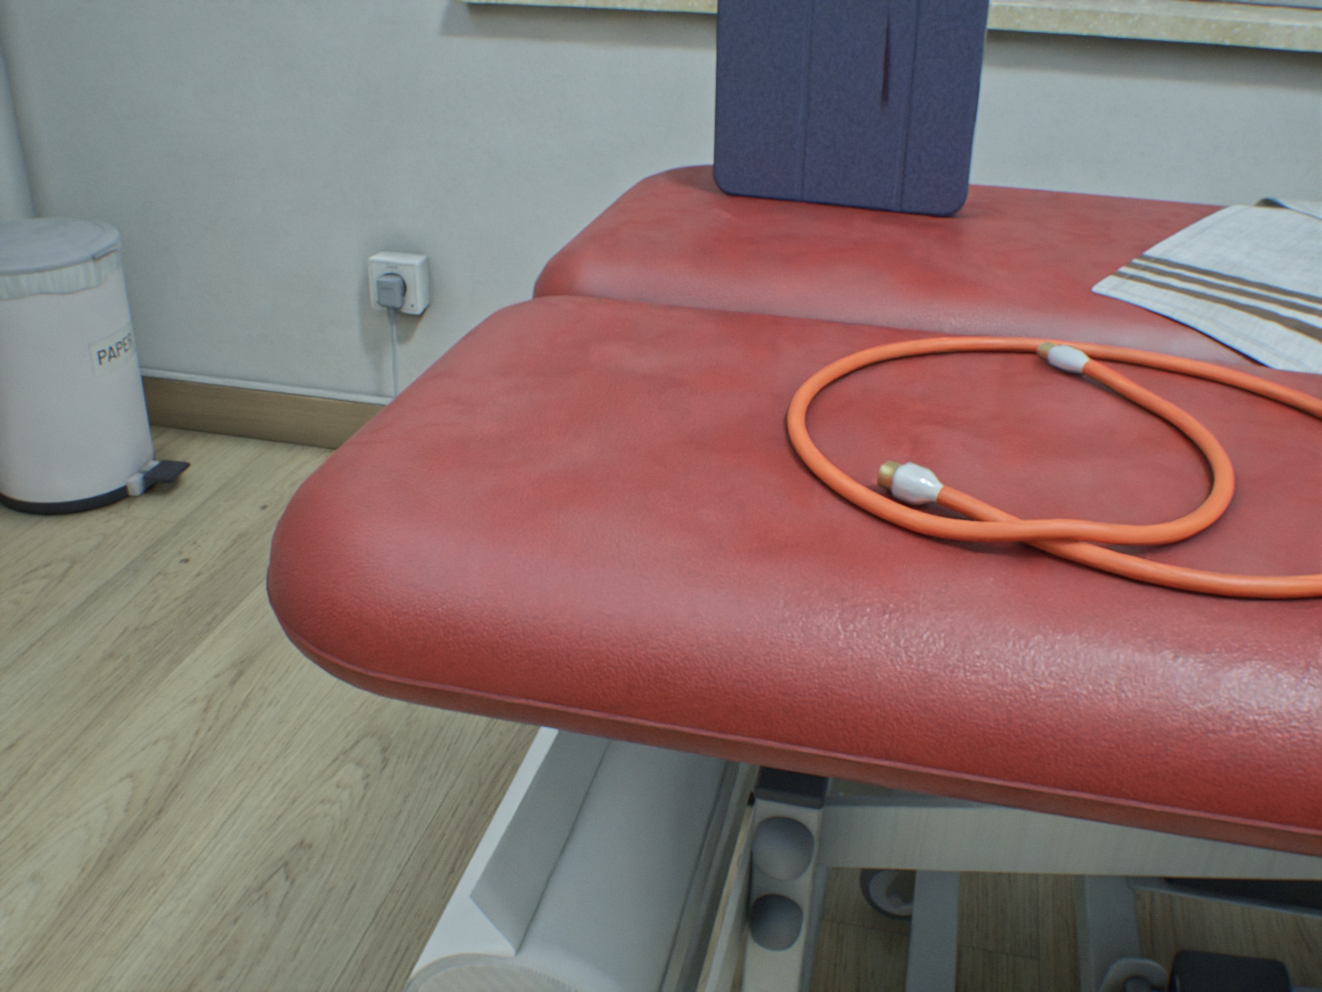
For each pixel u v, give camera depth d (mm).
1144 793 400
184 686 1422
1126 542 446
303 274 1868
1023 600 428
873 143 858
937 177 853
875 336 655
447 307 1834
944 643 418
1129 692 403
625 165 1669
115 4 1740
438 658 449
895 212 877
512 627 443
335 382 1943
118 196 1885
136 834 1206
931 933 949
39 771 1284
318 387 1955
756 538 461
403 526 471
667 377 595
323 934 1101
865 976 1071
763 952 719
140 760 1305
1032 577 439
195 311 1947
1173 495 492
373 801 1258
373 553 464
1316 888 931
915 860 743
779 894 694
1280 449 531
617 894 659
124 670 1447
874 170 866
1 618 1537
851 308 743
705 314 682
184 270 1917
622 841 689
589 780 715
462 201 1751
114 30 1759
